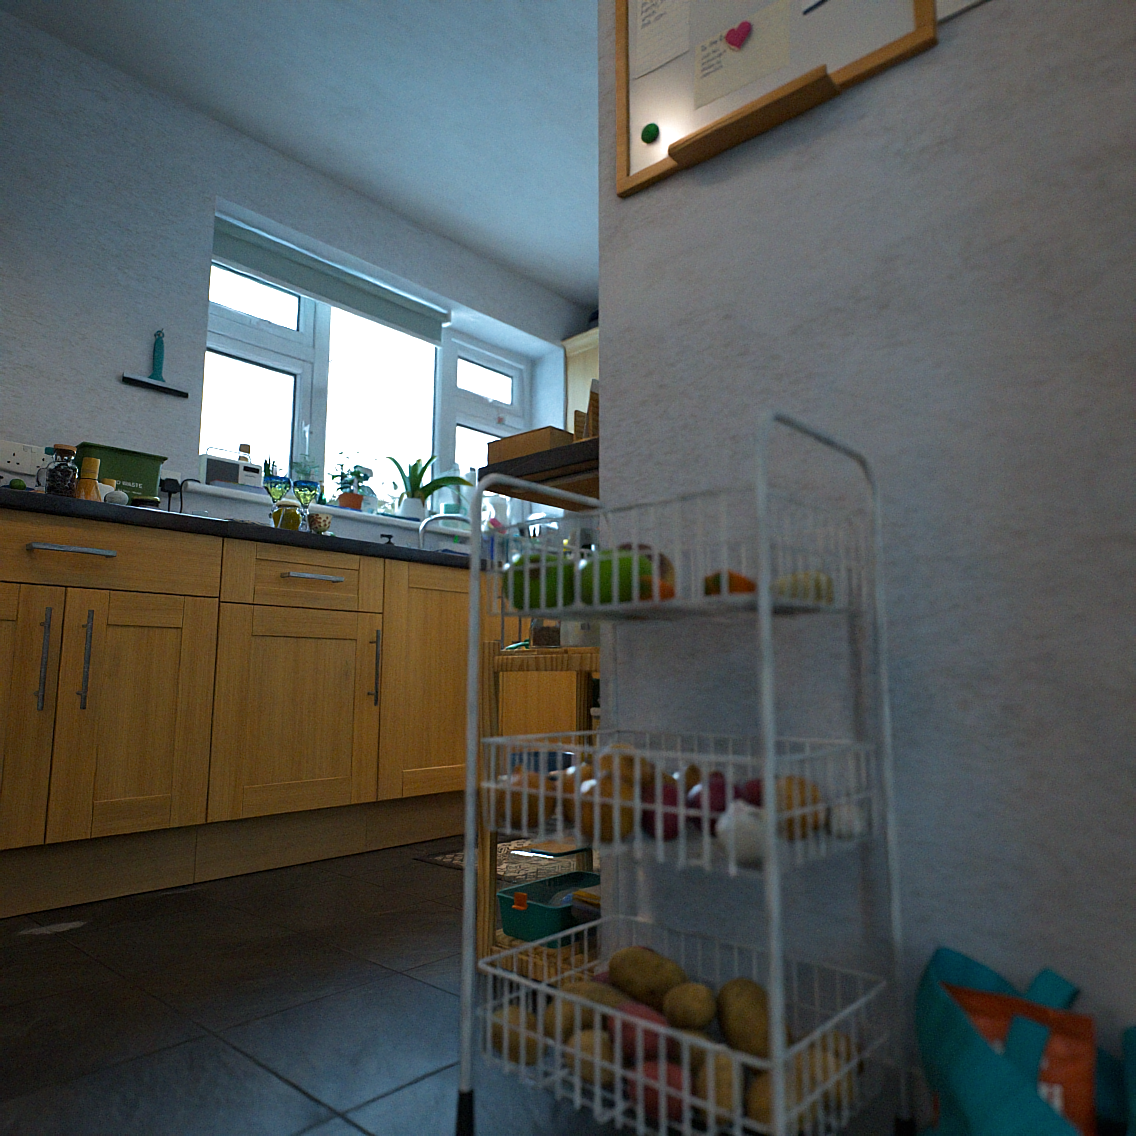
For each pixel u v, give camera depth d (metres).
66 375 2.411
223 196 2.830
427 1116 0.954
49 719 1.779
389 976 1.400
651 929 1.118
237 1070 1.064
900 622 0.936
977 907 0.853
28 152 2.388
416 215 3.417
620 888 1.160
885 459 0.967
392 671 2.459
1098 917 0.783
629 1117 0.952
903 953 0.897
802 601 0.832
